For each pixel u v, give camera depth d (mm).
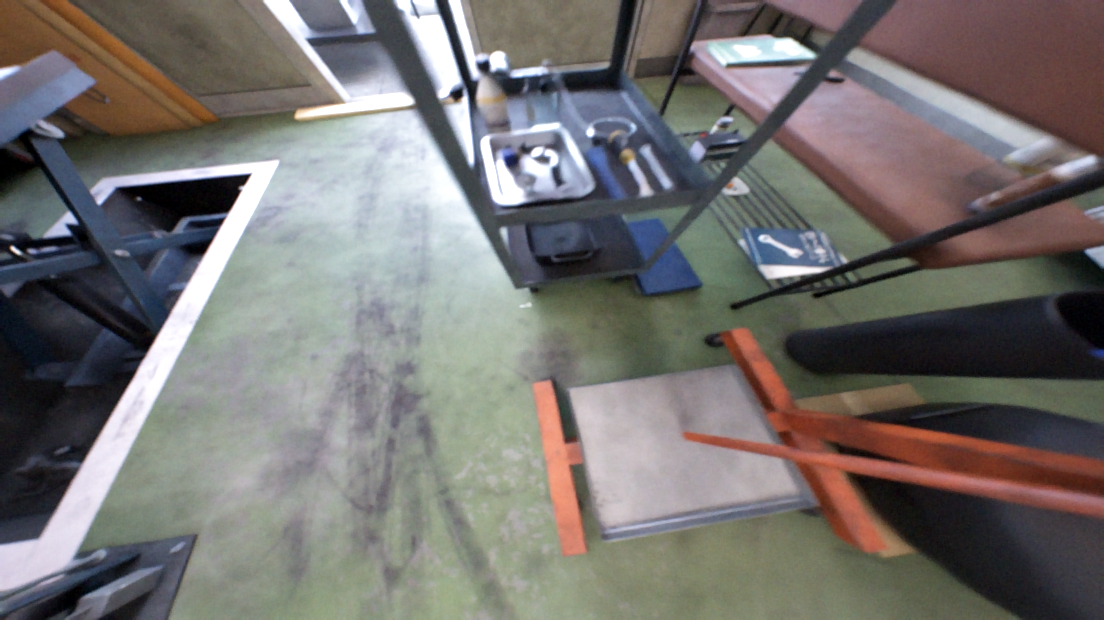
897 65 367
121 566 526
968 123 924
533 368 708
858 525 443
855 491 554
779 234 729
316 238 973
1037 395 641
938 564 425
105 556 532
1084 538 315
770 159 1134
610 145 488
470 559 521
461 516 555
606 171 440
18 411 855
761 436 511
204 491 590
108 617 486
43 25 1010
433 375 706
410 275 876
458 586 502
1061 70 260
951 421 451
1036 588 333
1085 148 259
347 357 738
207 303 842
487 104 441
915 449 332
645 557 515
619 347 731
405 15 154
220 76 1315
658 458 497
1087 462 237
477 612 485
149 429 658
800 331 722
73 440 856
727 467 487
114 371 960
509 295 826
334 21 1508
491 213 353
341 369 721
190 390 704
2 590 517
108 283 1092
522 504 562
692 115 1331
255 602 499
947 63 324
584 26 1298
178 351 761
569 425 636
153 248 896
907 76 1037
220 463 616
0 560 540
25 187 1181
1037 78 272
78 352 987
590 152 457
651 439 513
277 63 1296
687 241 916
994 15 287
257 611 493
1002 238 366
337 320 798
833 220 947
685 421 528
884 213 423
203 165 1229
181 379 720
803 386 666
